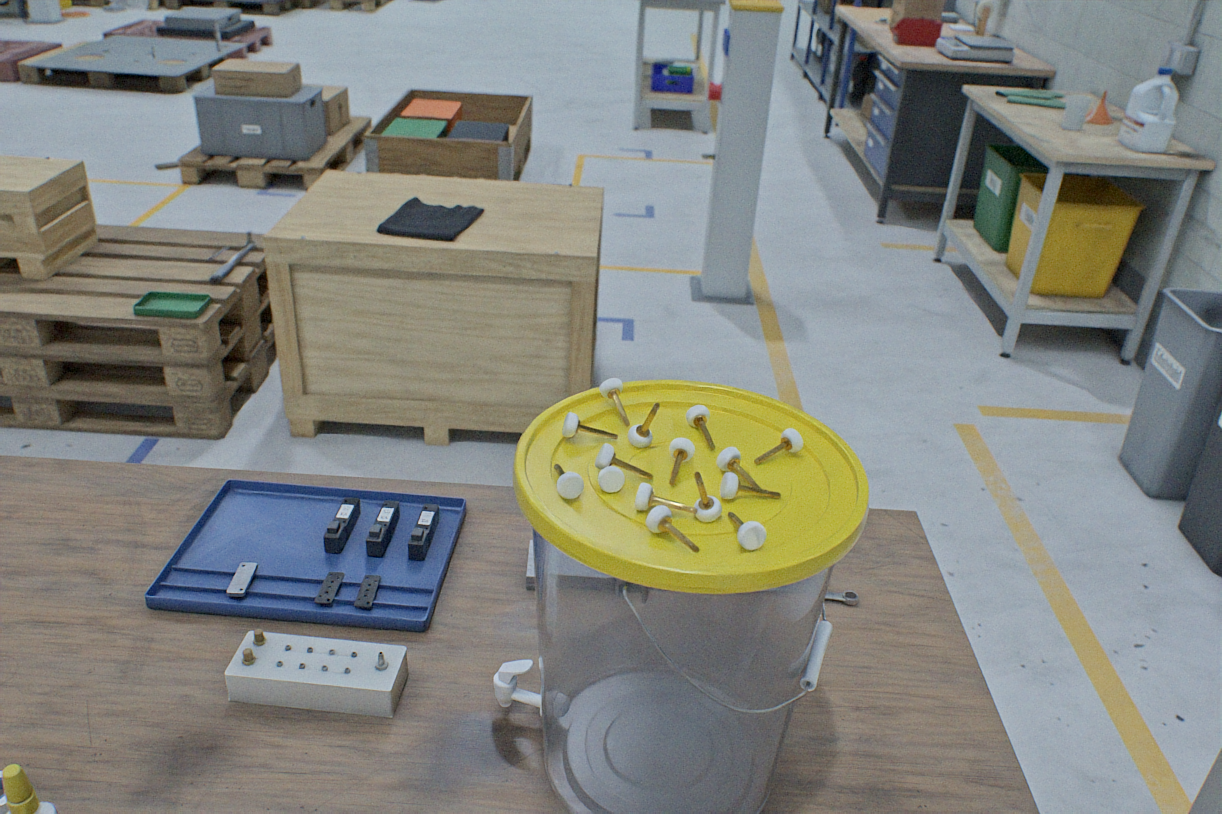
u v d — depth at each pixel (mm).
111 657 1185
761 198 5872
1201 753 2319
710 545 823
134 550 1360
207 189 5511
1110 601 2786
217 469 1539
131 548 1363
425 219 3147
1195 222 3786
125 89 7413
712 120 7500
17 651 1186
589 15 11757
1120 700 2454
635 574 779
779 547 815
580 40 10244
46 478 1496
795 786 1070
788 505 879
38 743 1070
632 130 7120
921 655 1257
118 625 1232
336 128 6122
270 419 3414
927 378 3933
